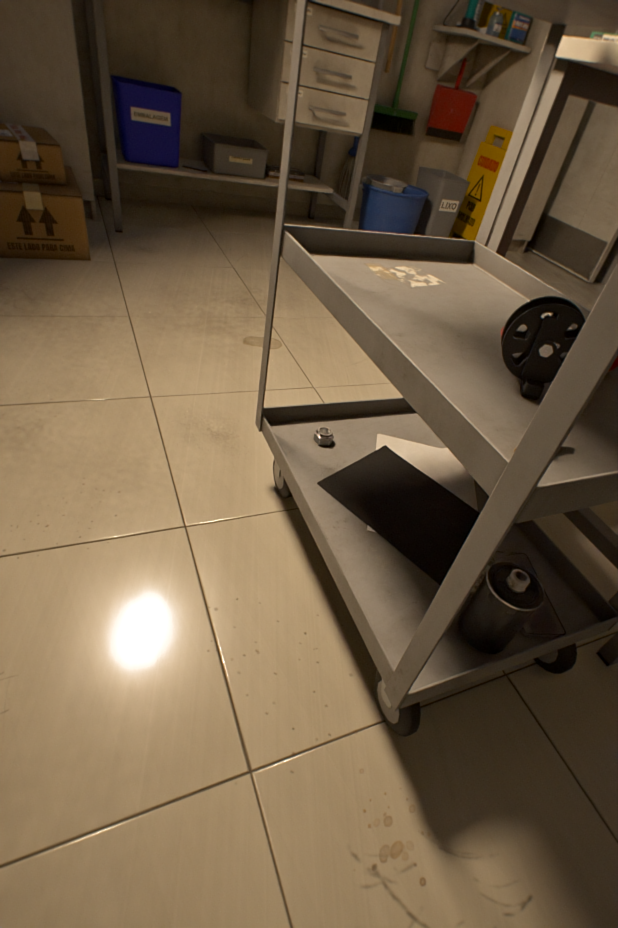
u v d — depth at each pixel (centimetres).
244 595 85.0
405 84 254.7
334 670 77.7
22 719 64.6
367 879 58.6
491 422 50.1
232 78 226.0
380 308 67.8
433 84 259.7
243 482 106.2
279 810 62.2
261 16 201.0
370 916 56.1
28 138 160.2
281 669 76.3
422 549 82.7
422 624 52.8
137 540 89.5
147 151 211.2
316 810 62.9
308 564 92.6
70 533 88.0
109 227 207.7
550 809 68.1
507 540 88.3
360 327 57.4
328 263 78.0
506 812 66.8
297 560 92.9
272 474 109.8
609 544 83.9
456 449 44.4
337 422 106.5
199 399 126.2
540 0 57.9
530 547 88.1
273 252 78.7
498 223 96.8
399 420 111.8
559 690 82.4
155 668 72.8
